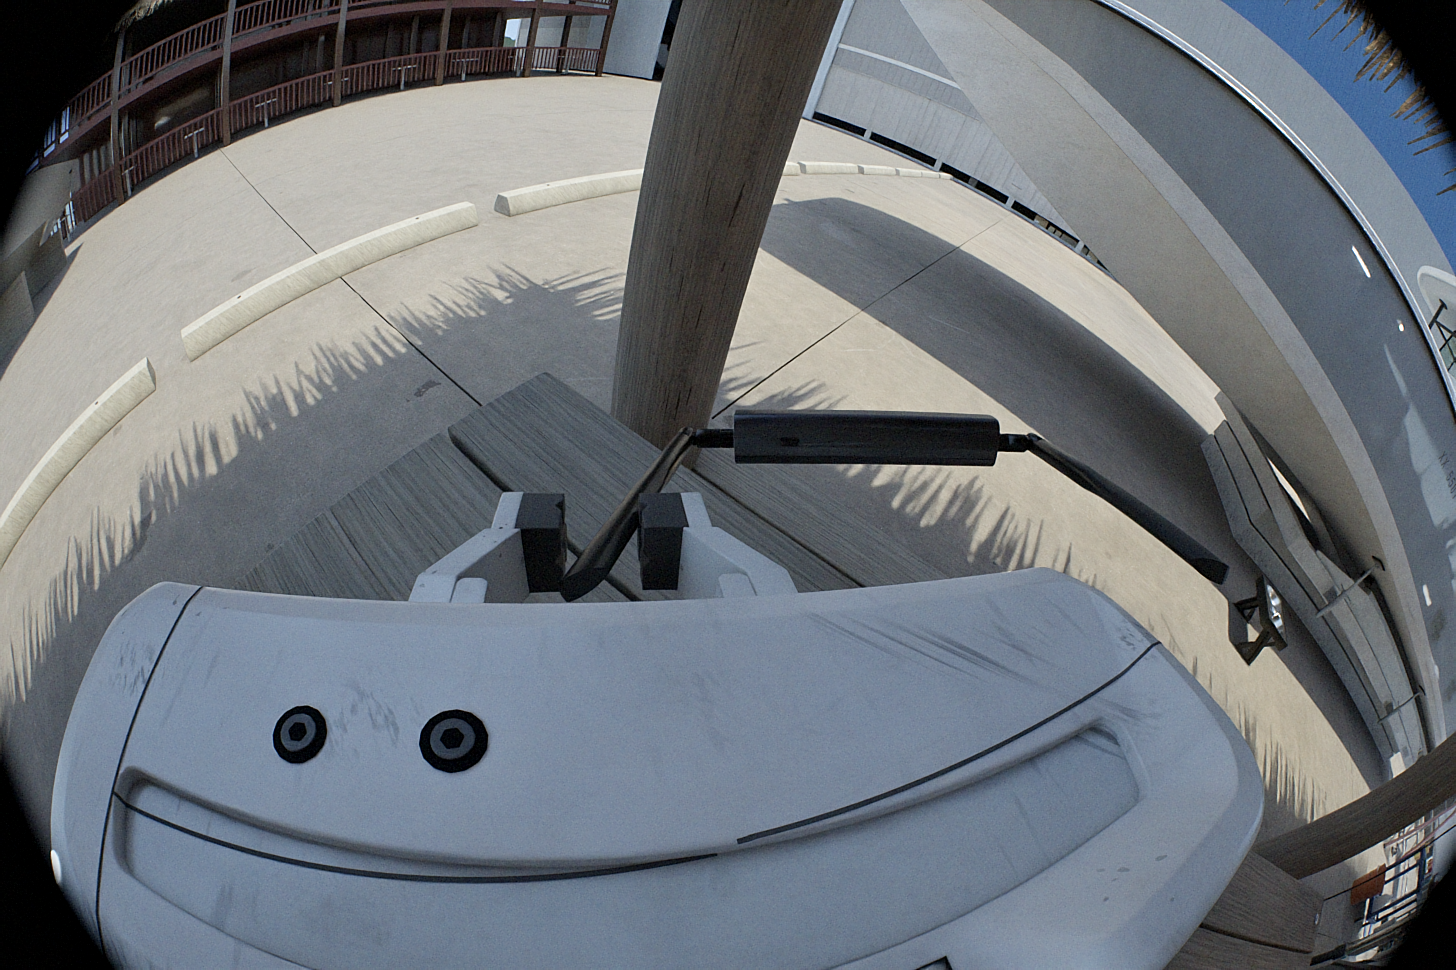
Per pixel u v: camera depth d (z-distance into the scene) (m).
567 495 0.421
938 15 1.727
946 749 0.052
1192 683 0.057
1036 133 1.897
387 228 1.869
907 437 0.174
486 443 0.431
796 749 0.051
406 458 0.393
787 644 0.065
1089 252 10.780
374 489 0.362
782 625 0.068
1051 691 0.062
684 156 0.452
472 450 0.423
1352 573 2.795
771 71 0.375
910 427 0.173
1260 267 1.242
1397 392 0.784
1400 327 0.632
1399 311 0.602
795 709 0.056
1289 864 0.423
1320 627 2.139
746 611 0.070
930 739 0.053
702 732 0.051
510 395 0.480
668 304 0.598
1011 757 0.051
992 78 1.825
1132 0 4.872
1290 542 1.873
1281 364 1.439
